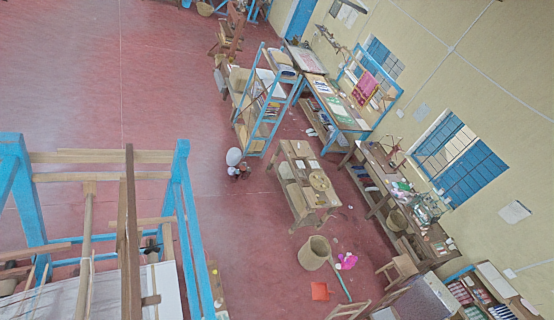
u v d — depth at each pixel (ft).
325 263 13.826
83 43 18.089
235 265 12.097
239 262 12.250
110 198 12.022
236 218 13.647
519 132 12.378
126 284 7.318
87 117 14.367
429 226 14.560
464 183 14.924
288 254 13.396
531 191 12.056
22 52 15.738
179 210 7.424
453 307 11.340
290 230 14.095
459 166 15.152
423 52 16.164
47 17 18.477
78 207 11.293
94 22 20.044
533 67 12.133
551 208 11.646
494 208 13.091
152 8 24.594
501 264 12.895
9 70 14.640
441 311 11.428
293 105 22.313
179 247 11.730
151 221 8.683
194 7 27.898
